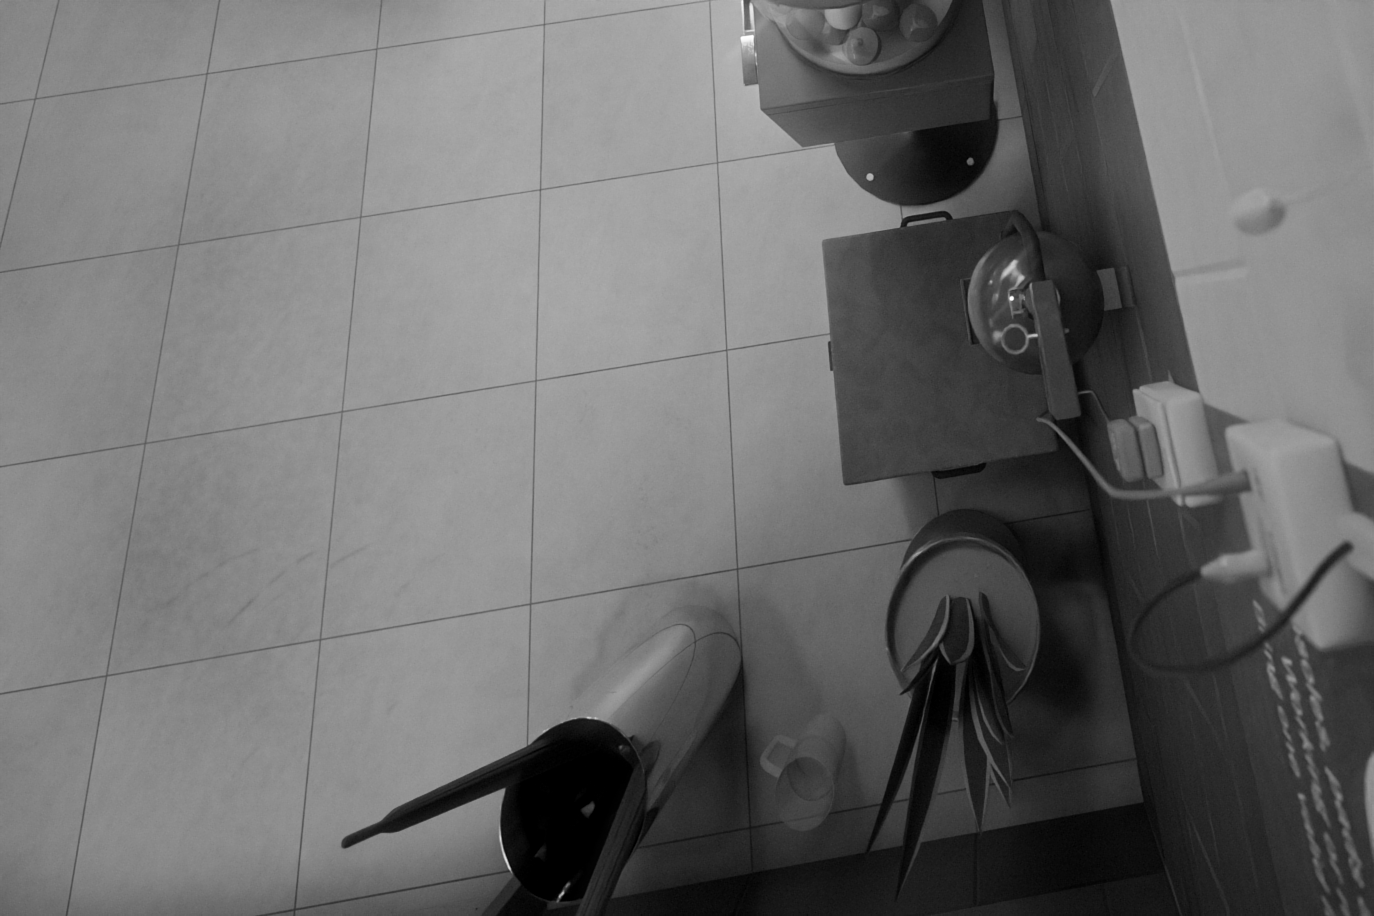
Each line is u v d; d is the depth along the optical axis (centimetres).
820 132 123.2
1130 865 134.9
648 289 183.0
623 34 203.3
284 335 181.1
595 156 193.2
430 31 204.5
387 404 176.0
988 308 86.6
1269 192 33.2
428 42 203.6
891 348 142.2
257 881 149.6
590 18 204.9
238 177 193.1
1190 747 93.3
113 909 148.7
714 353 178.3
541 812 122.2
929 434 137.7
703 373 177.0
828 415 173.8
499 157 193.6
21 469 173.1
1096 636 159.9
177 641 162.3
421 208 189.9
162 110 198.9
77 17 207.5
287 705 158.5
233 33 205.3
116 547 167.9
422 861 150.2
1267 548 41.6
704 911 140.2
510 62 201.4
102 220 190.3
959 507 167.7
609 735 129.8
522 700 158.1
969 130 191.7
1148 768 136.1
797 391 175.5
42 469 173.0
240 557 166.9
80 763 156.0
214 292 184.4
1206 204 55.6
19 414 176.7
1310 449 39.1
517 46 202.8
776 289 182.5
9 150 196.3
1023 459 170.4
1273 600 41.8
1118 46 76.4
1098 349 120.4
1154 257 74.1
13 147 196.5
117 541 168.3
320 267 185.9
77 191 192.7
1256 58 42.7
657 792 117.9
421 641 161.6
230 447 173.8
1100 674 157.8
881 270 146.6
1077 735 154.7
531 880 113.0
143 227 189.6
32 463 173.4
